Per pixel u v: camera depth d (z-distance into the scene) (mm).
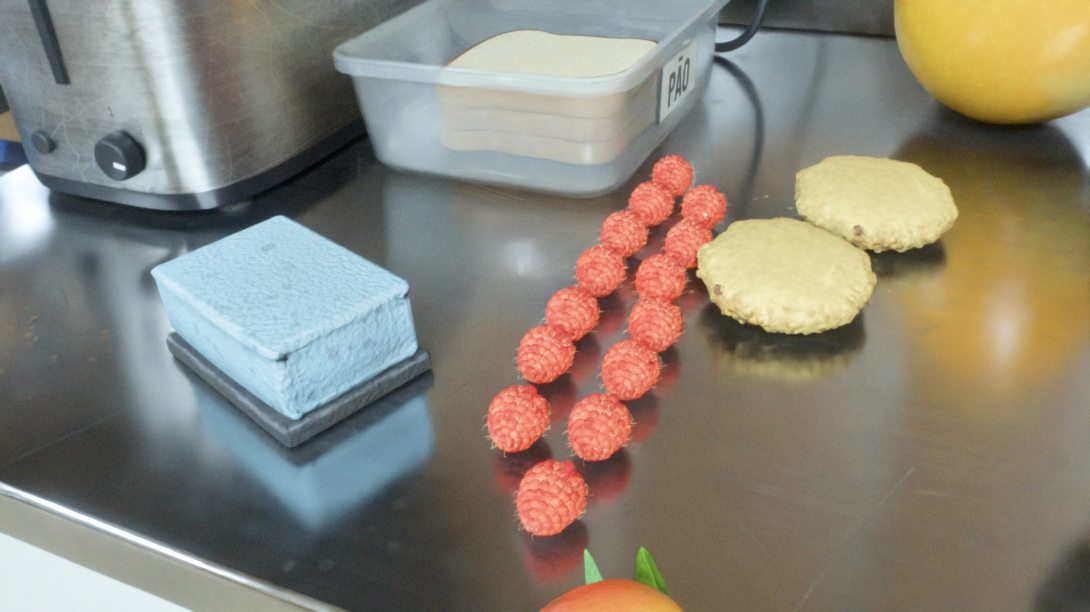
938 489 297
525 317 395
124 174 468
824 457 312
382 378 351
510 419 314
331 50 523
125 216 502
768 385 346
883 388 341
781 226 399
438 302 409
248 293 345
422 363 361
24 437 346
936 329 370
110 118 468
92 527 307
